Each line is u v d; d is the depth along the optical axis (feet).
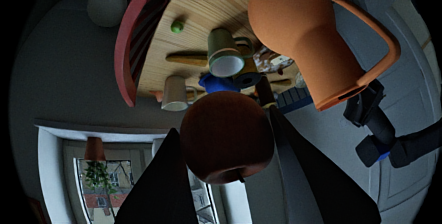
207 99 0.223
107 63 1.287
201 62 1.054
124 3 0.990
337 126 2.386
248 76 0.992
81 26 0.859
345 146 2.138
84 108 0.915
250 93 2.205
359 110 0.485
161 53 0.931
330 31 0.304
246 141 0.181
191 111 0.222
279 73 1.553
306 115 3.092
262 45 1.019
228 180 0.242
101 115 1.093
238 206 2.375
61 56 0.599
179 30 0.685
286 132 0.168
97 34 1.155
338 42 0.287
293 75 1.803
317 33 0.332
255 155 0.183
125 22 0.318
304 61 0.412
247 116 0.199
